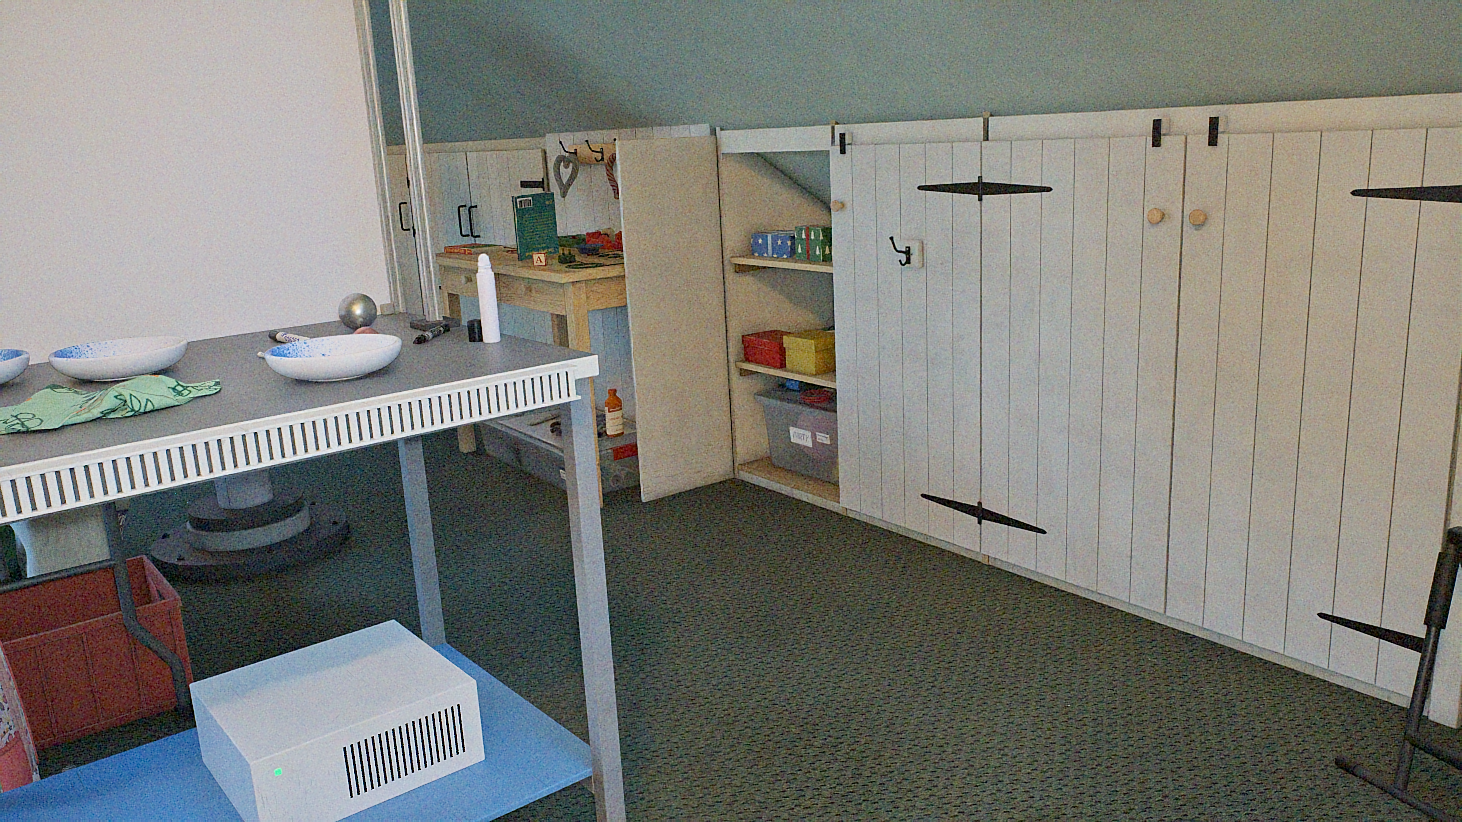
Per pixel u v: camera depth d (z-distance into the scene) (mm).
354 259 1930
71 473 1107
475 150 4888
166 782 1680
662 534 3277
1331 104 2045
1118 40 2163
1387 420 2051
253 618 2831
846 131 3050
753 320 3694
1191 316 2322
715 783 2011
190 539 3238
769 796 1964
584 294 3378
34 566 2723
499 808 1572
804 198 3744
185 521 3616
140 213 1712
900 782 1985
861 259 3070
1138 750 2047
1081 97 2429
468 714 1667
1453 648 2039
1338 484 2144
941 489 2989
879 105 2881
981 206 2713
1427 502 2022
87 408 1269
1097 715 2173
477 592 2922
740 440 3742
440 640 2099
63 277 1661
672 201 3452
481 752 1691
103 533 2822
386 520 3525
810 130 3164
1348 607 2173
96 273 1687
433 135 5102
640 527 3345
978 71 2502
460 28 3588
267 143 1812
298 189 1853
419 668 1713
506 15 3320
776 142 3289
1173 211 2311
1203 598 2422
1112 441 2532
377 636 1833
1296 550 2235
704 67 3100
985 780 1978
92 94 1648
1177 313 2349
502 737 1759
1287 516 2237
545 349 1562
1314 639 2239
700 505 3515
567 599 2849
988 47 2384
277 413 1259
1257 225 2176
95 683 2288
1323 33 1898
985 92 2583
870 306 3076
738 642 2561
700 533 3269
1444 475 1991
